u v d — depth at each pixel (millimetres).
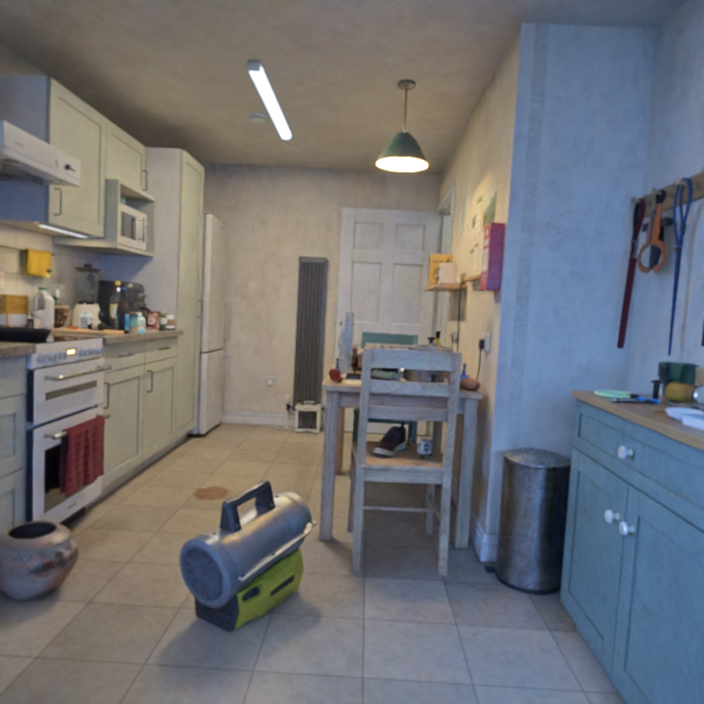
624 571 1576
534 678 1759
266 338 5253
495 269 2547
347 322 3109
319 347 5183
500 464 2565
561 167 2466
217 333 4862
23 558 1970
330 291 5211
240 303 5234
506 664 1823
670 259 2209
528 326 2518
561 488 2280
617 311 2506
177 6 2443
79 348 2633
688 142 2126
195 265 4401
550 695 1683
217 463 3943
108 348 2974
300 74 3086
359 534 2408
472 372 3107
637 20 2360
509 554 2340
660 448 1422
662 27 2371
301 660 1787
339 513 3098
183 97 3526
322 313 5160
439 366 2345
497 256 2543
